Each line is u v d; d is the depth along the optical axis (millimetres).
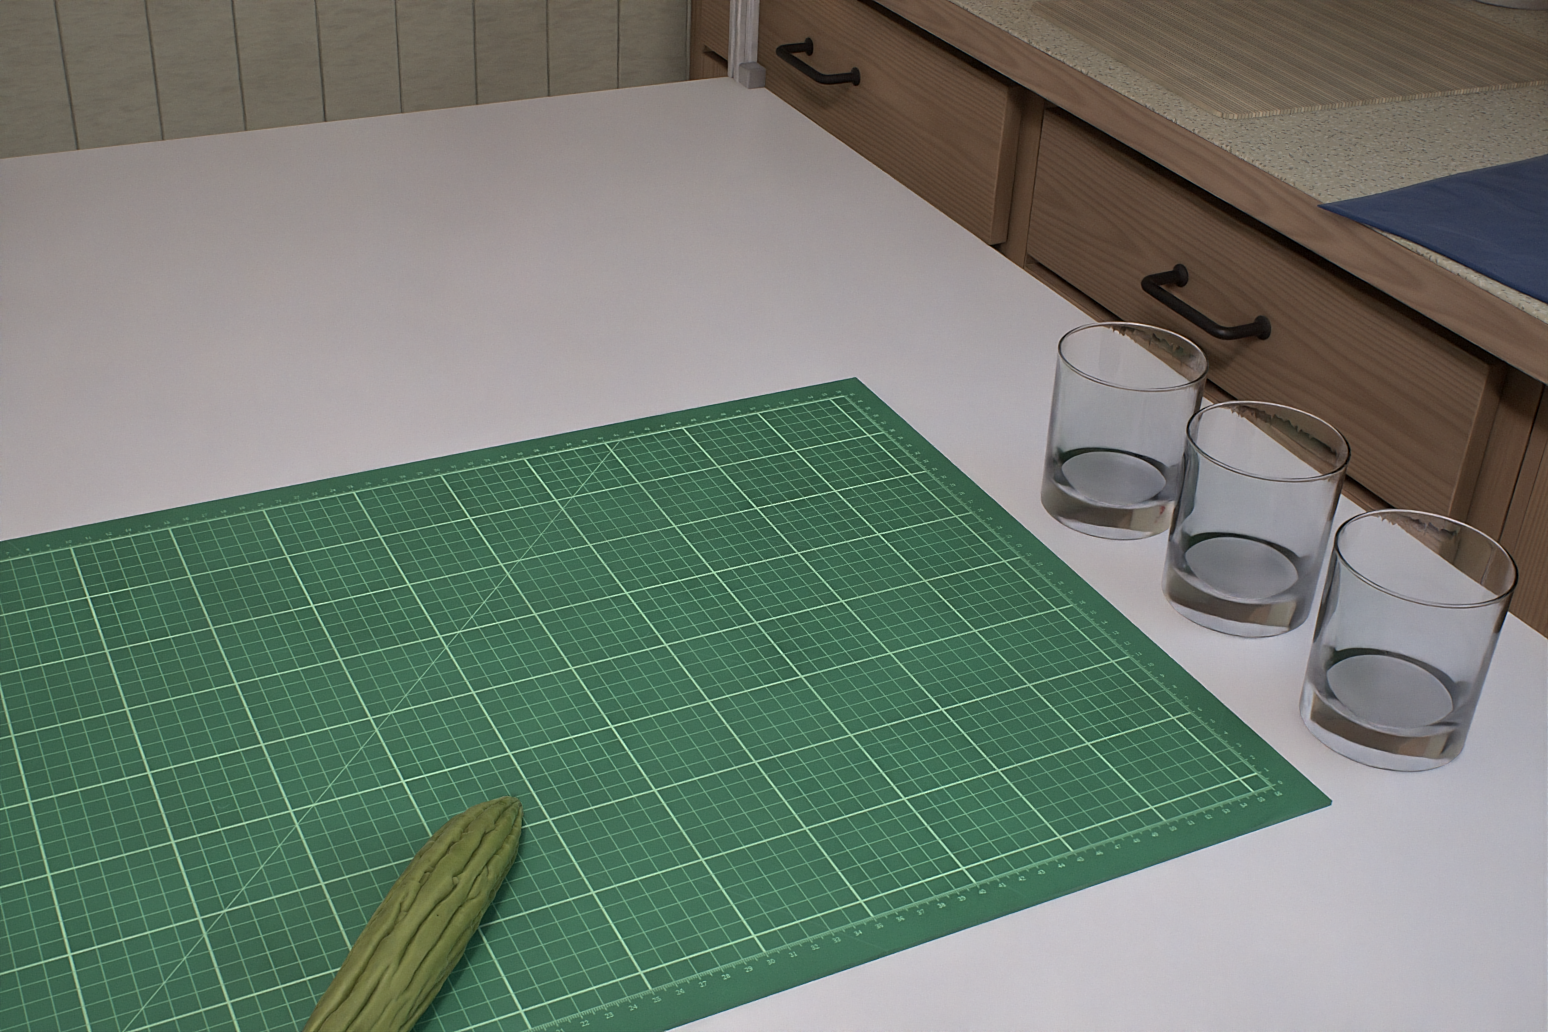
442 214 1390
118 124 1924
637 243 1363
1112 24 1529
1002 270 1356
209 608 942
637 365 1199
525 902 776
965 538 1036
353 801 824
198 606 943
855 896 789
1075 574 1010
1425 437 1228
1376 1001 757
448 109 1581
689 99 1633
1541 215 1224
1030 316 1292
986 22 1540
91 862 783
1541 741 910
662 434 1118
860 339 1248
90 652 906
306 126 1530
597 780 844
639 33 2140
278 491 1041
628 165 1493
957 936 776
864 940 767
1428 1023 748
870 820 831
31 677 887
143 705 873
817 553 1015
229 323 1220
